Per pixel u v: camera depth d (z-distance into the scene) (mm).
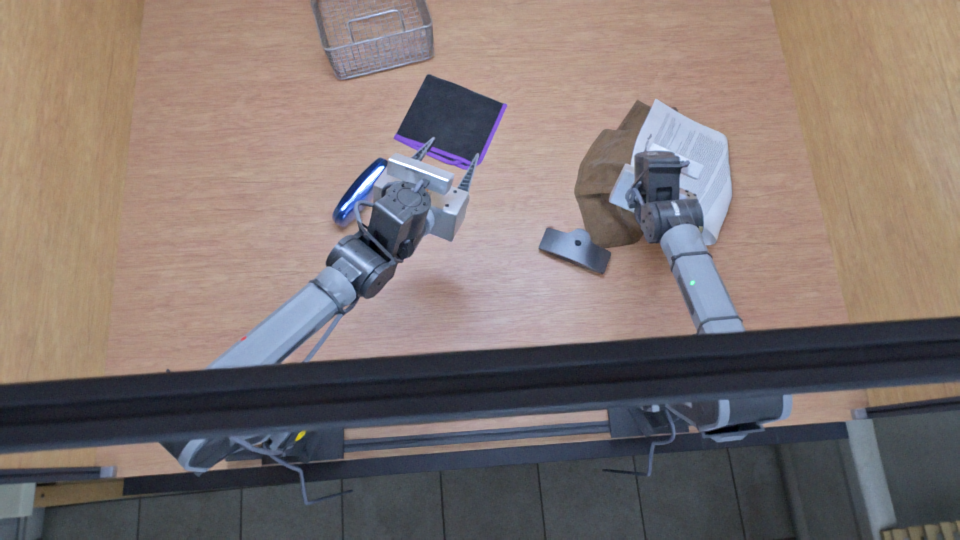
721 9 1384
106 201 1158
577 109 1300
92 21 1151
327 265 813
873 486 1553
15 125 932
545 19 1364
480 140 1268
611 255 1207
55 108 1028
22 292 924
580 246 1179
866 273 1120
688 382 192
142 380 188
